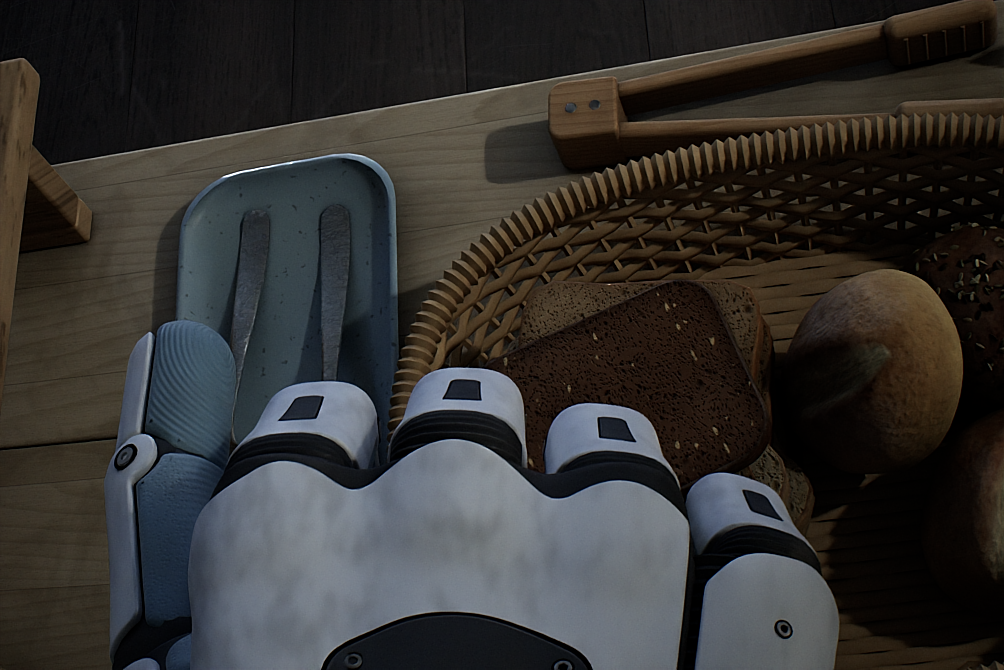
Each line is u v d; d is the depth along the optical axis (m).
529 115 0.830
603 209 0.729
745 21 1.738
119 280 0.863
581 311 0.676
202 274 0.838
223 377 0.260
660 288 0.658
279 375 0.797
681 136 0.768
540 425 0.646
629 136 0.776
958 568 0.608
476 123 0.838
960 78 0.756
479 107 0.842
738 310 0.652
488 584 0.194
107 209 0.889
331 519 0.204
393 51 1.875
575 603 0.191
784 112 0.781
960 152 0.683
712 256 0.744
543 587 0.194
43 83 2.028
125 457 0.246
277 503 0.205
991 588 0.599
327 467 0.212
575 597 0.192
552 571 0.195
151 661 0.211
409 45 1.872
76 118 1.982
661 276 0.750
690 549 0.199
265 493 0.207
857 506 0.669
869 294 0.636
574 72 1.780
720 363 0.633
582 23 1.808
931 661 0.624
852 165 0.702
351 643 0.190
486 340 0.741
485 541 0.198
